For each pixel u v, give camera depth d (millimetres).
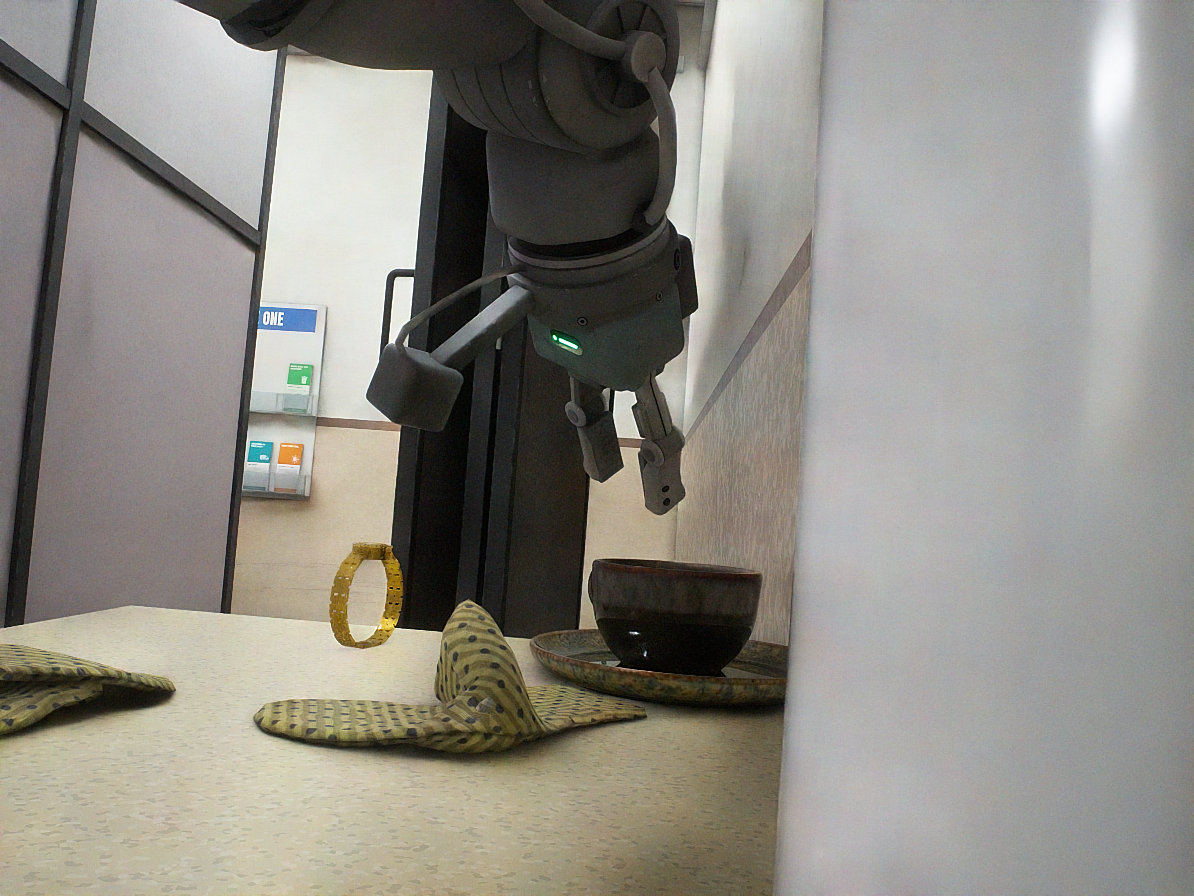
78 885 199
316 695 409
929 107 76
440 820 261
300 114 4213
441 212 1438
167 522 2704
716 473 2087
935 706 70
